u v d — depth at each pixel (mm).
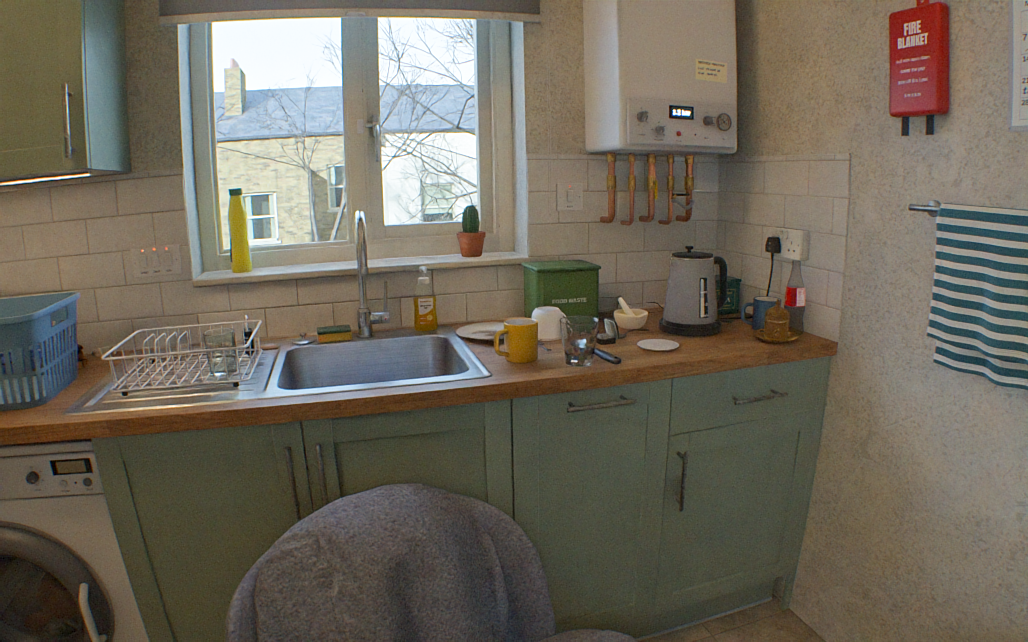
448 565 1024
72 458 1100
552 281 1696
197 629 1238
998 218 975
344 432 1232
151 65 1456
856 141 1396
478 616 1050
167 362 1341
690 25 1589
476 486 1351
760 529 1640
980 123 1050
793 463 1619
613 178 1804
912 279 1277
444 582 1007
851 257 1463
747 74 1780
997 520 1069
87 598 1100
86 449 1108
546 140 1816
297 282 1696
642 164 1910
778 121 1675
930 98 1121
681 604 1609
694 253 1633
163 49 1456
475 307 1860
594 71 1714
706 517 1567
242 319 1672
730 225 1959
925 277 1239
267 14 1492
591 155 1857
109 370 1394
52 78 1140
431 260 1821
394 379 1688
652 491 1483
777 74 1646
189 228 1595
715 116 1659
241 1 1470
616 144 1633
